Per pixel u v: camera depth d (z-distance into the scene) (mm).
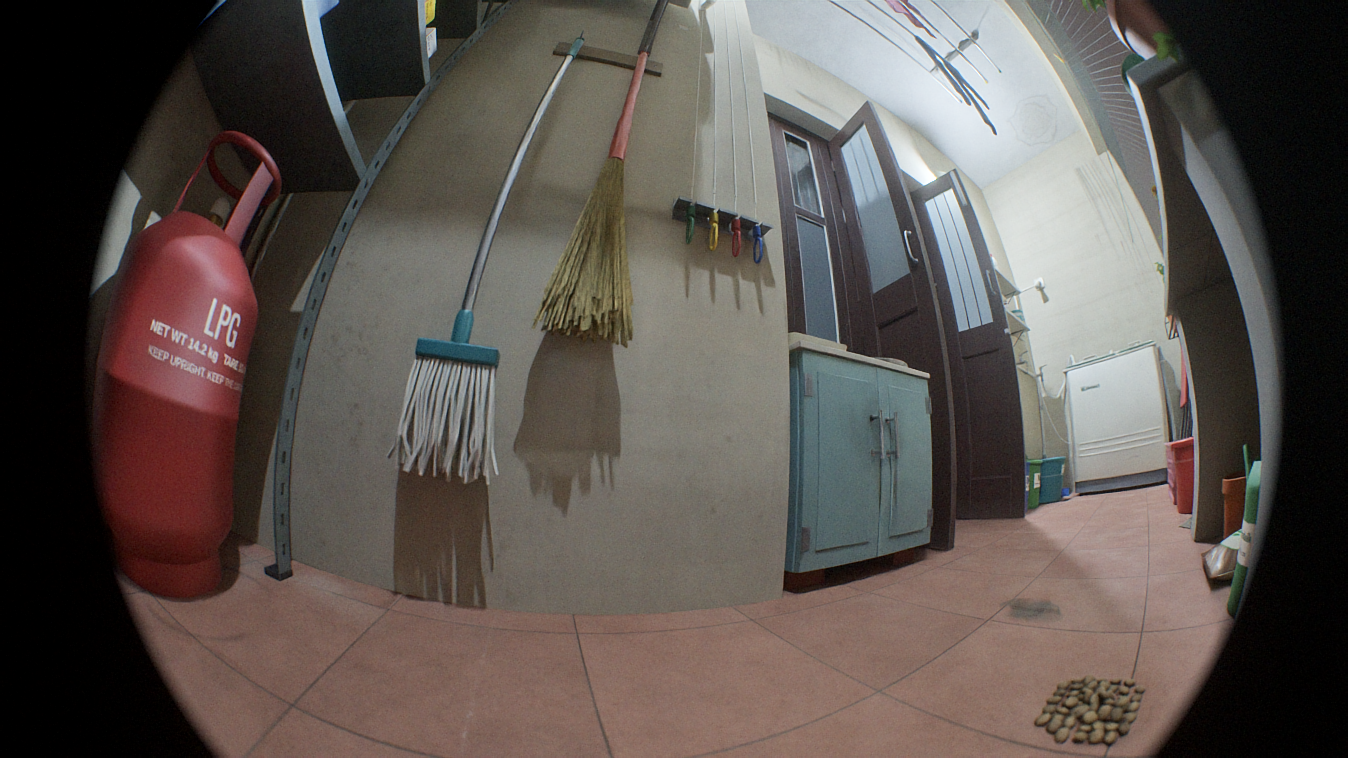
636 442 640
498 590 501
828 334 1414
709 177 833
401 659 258
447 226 586
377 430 479
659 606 589
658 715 276
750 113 968
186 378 126
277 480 306
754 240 831
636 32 906
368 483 454
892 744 186
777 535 699
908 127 2187
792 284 1381
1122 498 887
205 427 158
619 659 397
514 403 579
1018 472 1253
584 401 623
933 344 1096
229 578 169
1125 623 156
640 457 637
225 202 177
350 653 218
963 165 2420
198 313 138
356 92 437
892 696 268
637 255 716
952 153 2335
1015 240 2320
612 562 580
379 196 536
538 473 570
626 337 602
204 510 137
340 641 228
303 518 382
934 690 254
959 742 152
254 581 213
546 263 646
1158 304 989
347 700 145
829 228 1553
